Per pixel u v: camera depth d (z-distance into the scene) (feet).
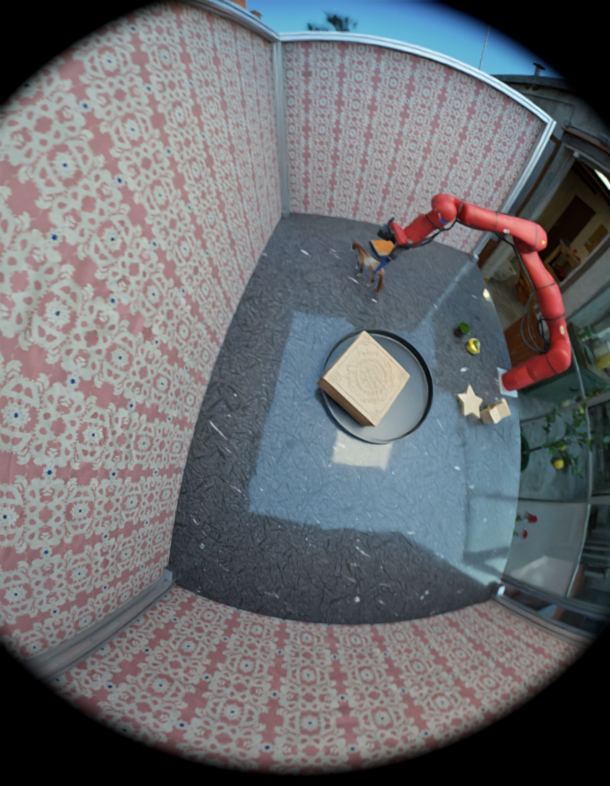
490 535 1.454
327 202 3.198
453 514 1.633
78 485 0.688
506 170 1.338
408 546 1.555
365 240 3.151
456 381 2.191
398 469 1.869
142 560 1.112
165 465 1.570
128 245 0.833
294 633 1.082
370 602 1.329
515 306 6.162
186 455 1.931
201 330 1.903
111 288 0.823
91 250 0.619
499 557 1.300
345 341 2.374
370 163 2.286
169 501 1.622
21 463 0.372
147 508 1.292
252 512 1.753
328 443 1.992
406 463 1.886
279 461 1.937
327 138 2.025
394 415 2.053
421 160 1.943
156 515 1.403
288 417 2.093
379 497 1.777
